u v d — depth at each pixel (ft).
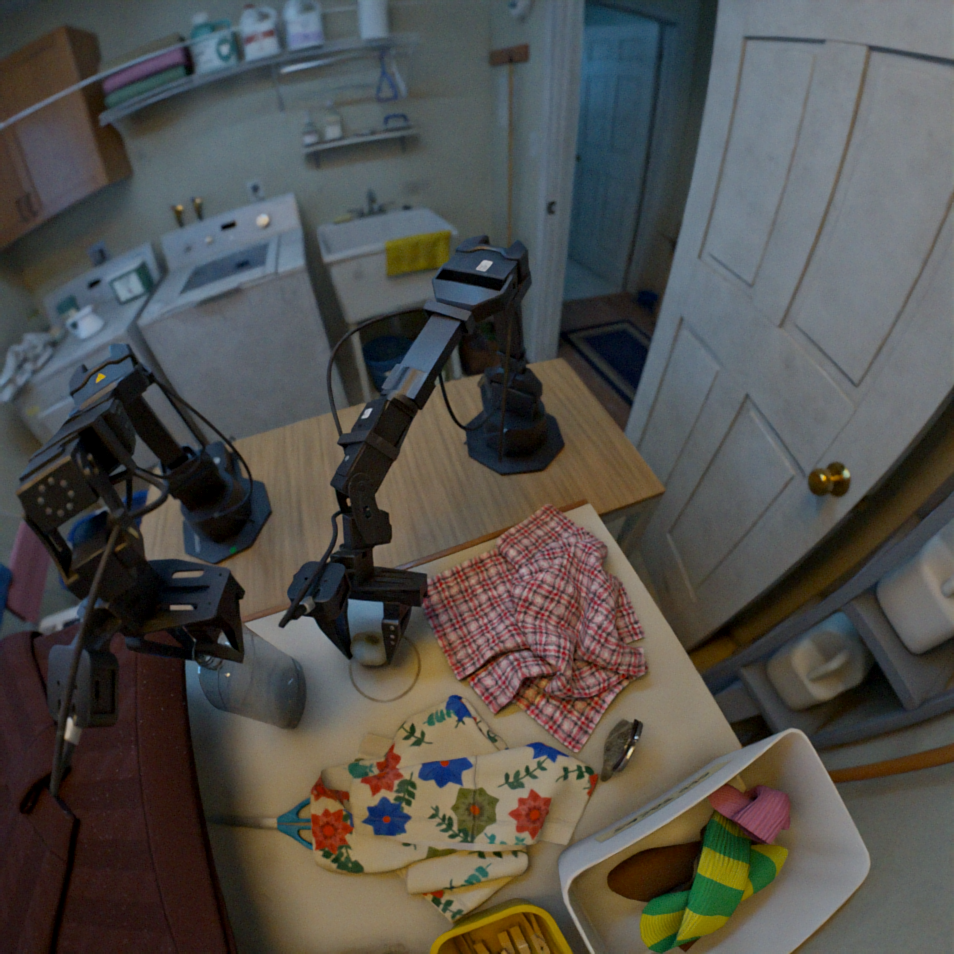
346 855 1.020
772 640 2.183
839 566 2.723
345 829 1.079
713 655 4.176
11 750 0.718
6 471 3.379
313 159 5.043
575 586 1.597
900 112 0.853
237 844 1.027
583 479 2.593
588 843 0.980
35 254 3.660
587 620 1.487
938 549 1.242
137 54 2.231
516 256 1.506
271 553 2.274
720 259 2.708
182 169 4.213
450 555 1.840
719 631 4.354
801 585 3.178
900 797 0.858
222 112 3.881
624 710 1.385
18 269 3.601
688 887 0.760
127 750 0.881
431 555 1.842
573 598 1.553
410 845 1.059
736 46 1.615
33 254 3.636
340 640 1.427
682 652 1.513
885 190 1.163
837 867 0.662
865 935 0.399
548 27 3.241
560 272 6.095
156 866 0.662
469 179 6.247
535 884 1.001
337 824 1.090
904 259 1.210
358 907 0.932
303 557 2.259
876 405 1.595
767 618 3.699
